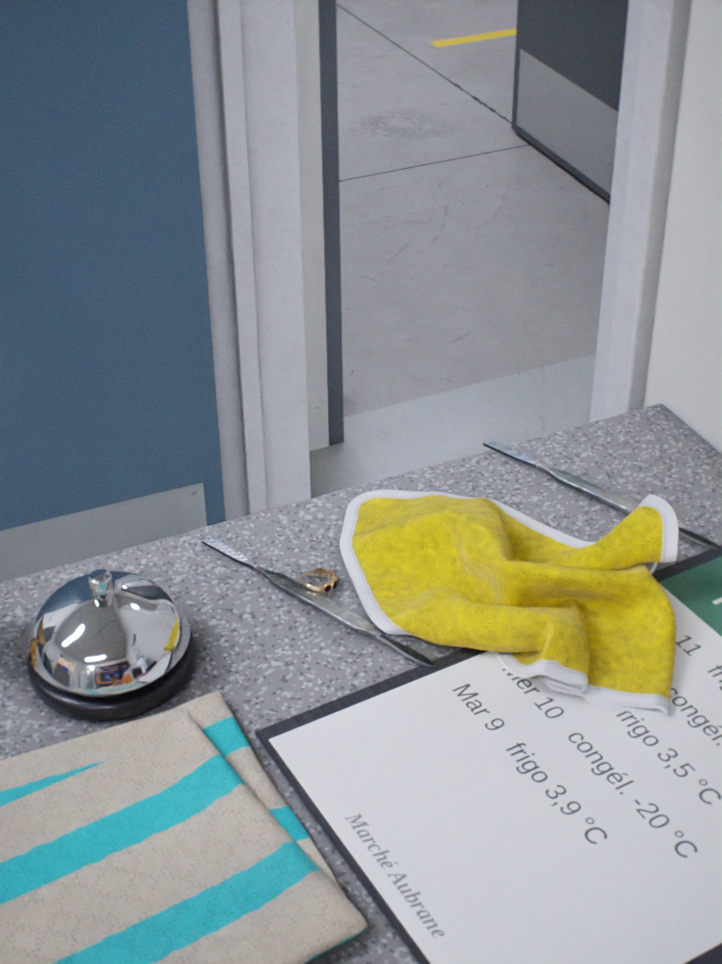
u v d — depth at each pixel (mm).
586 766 719
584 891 657
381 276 3142
